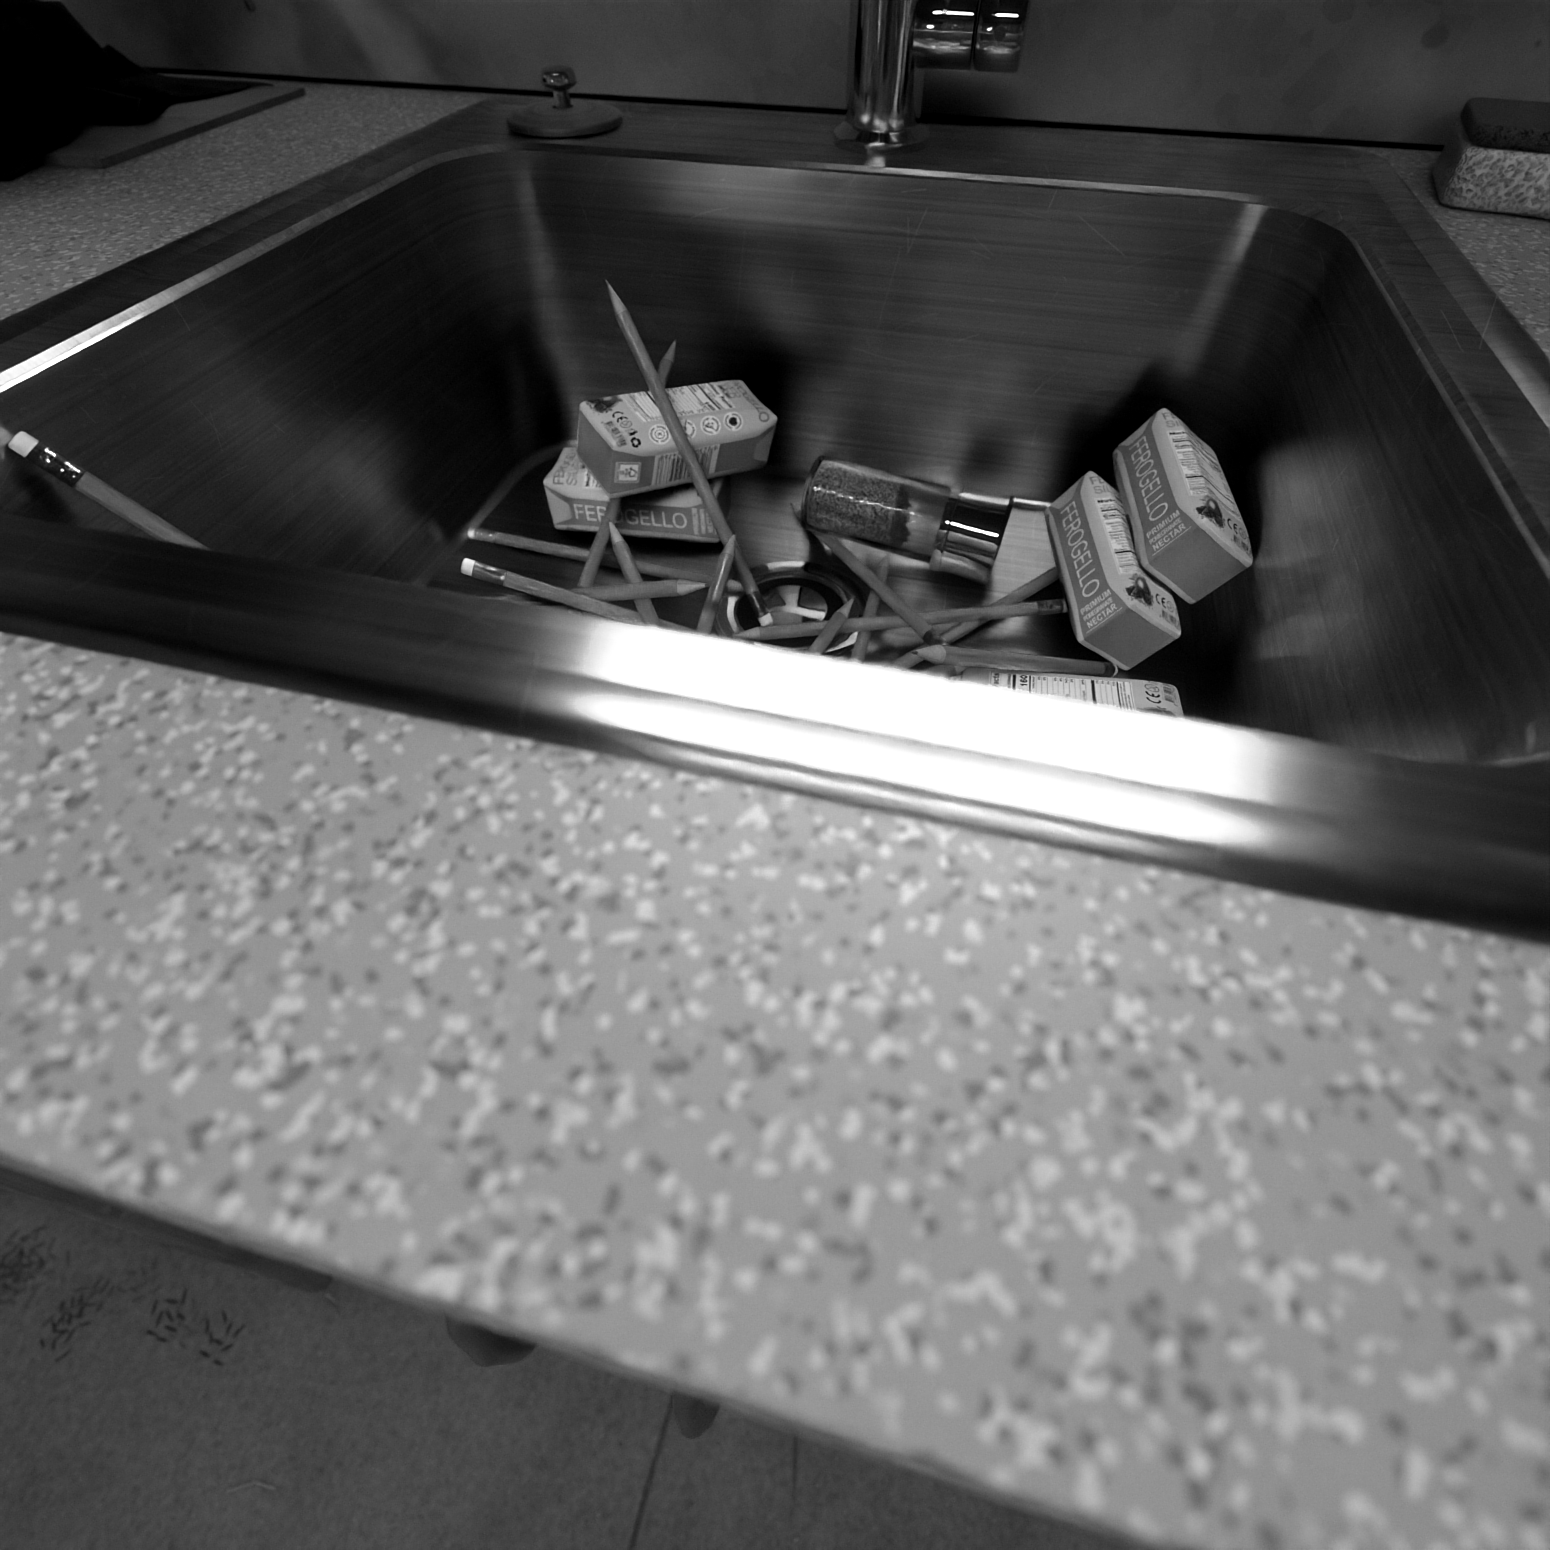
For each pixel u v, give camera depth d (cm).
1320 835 14.5
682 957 13.3
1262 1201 11.0
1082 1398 9.6
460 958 13.3
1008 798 15.0
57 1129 11.6
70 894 14.1
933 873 14.4
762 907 14.0
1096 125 48.5
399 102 53.2
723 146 45.2
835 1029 12.6
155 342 31.2
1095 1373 9.8
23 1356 83.2
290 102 53.2
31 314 29.6
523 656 17.8
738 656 17.8
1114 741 16.1
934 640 40.2
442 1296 10.3
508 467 54.4
